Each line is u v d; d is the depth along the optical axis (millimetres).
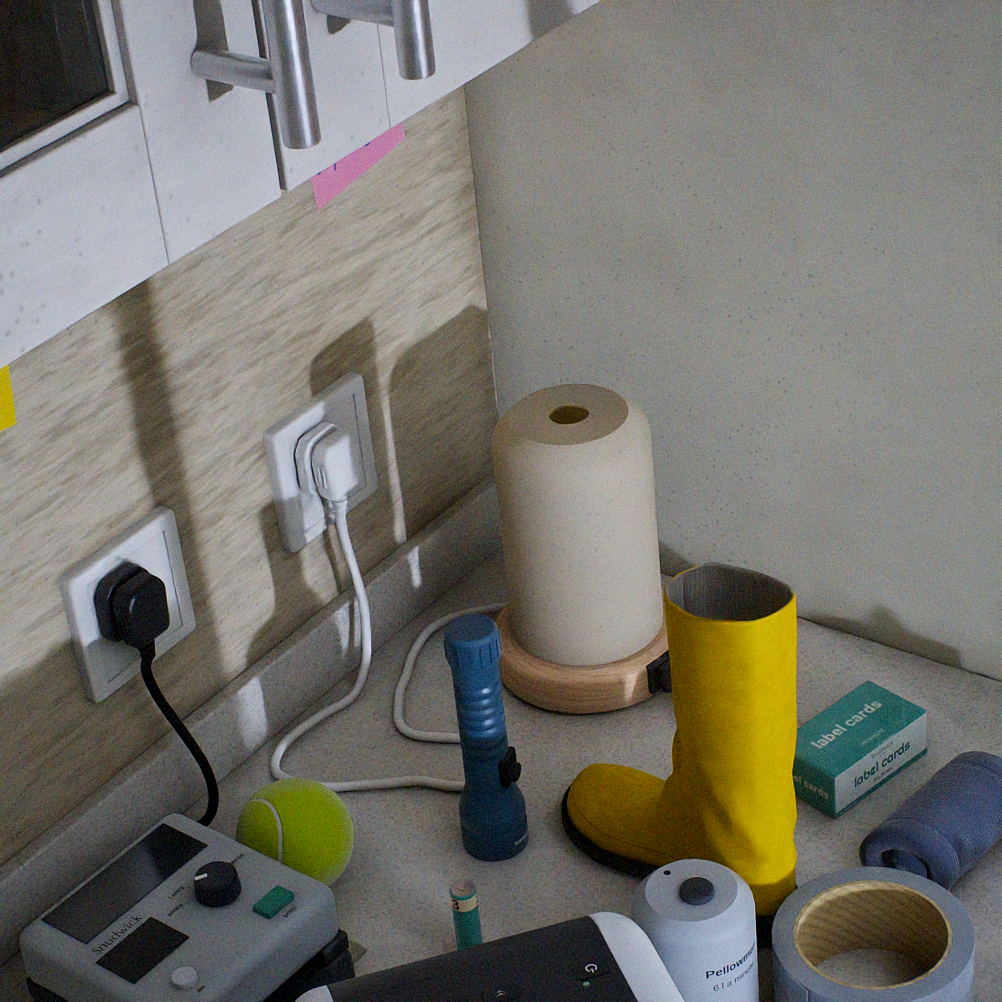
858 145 1319
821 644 1493
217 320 1340
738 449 1484
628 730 1438
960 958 1185
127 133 720
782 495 1481
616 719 1448
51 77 817
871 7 1270
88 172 711
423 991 1051
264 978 1211
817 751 1354
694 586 1217
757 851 1233
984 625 1434
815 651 1488
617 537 1403
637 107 1399
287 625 1466
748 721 1185
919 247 1328
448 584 1579
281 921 1220
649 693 1456
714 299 1436
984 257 1305
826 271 1375
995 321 1321
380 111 817
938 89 1270
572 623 1430
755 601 1209
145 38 716
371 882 1343
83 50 800
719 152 1379
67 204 707
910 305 1351
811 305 1394
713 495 1516
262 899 1228
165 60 725
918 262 1333
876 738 1359
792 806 1236
